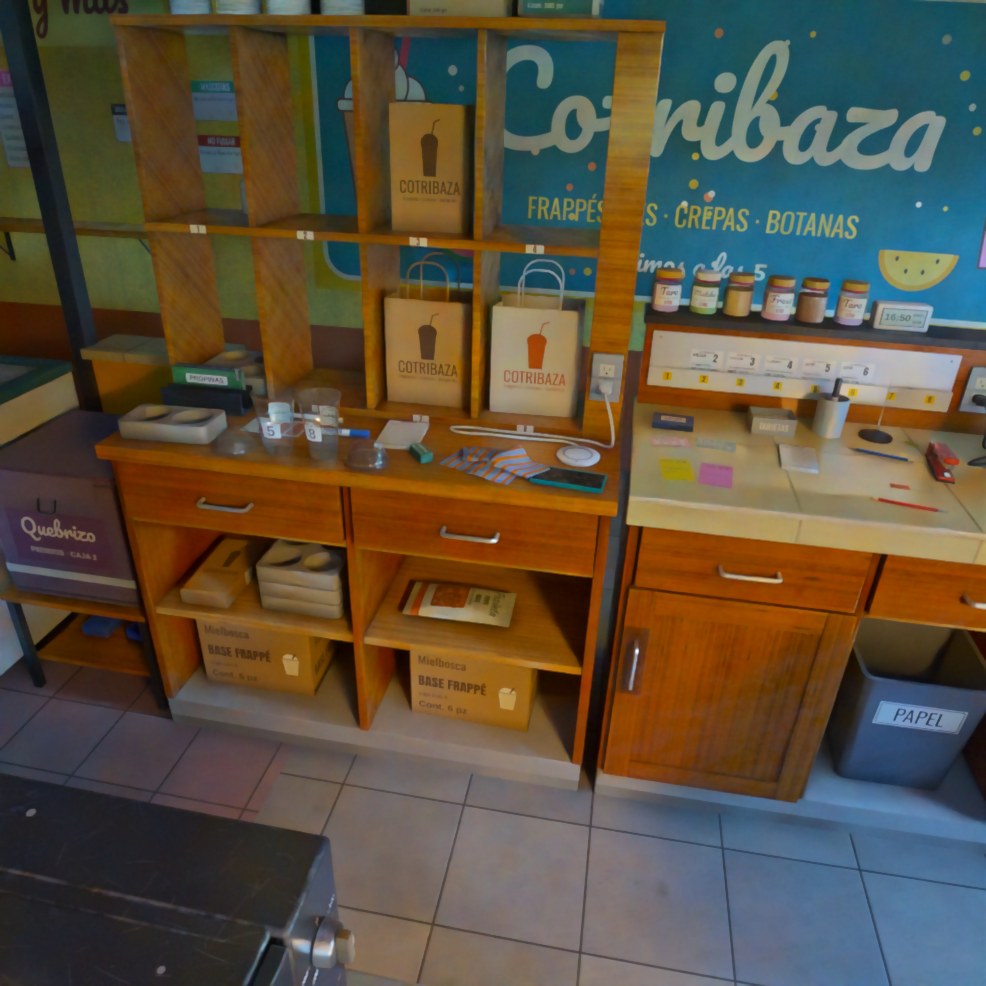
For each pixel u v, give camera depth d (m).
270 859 0.515
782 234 3.122
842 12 2.737
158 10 3.146
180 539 2.057
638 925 1.670
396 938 1.627
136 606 2.066
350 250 3.479
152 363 2.312
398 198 1.725
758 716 1.753
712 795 1.917
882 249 3.079
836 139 2.929
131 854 0.514
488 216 1.716
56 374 2.301
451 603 1.944
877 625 1.991
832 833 1.898
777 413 1.881
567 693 2.185
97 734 2.114
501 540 1.650
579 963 1.591
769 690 1.713
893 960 1.609
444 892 1.727
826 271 3.157
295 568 1.907
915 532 1.456
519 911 1.691
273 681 2.133
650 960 1.600
